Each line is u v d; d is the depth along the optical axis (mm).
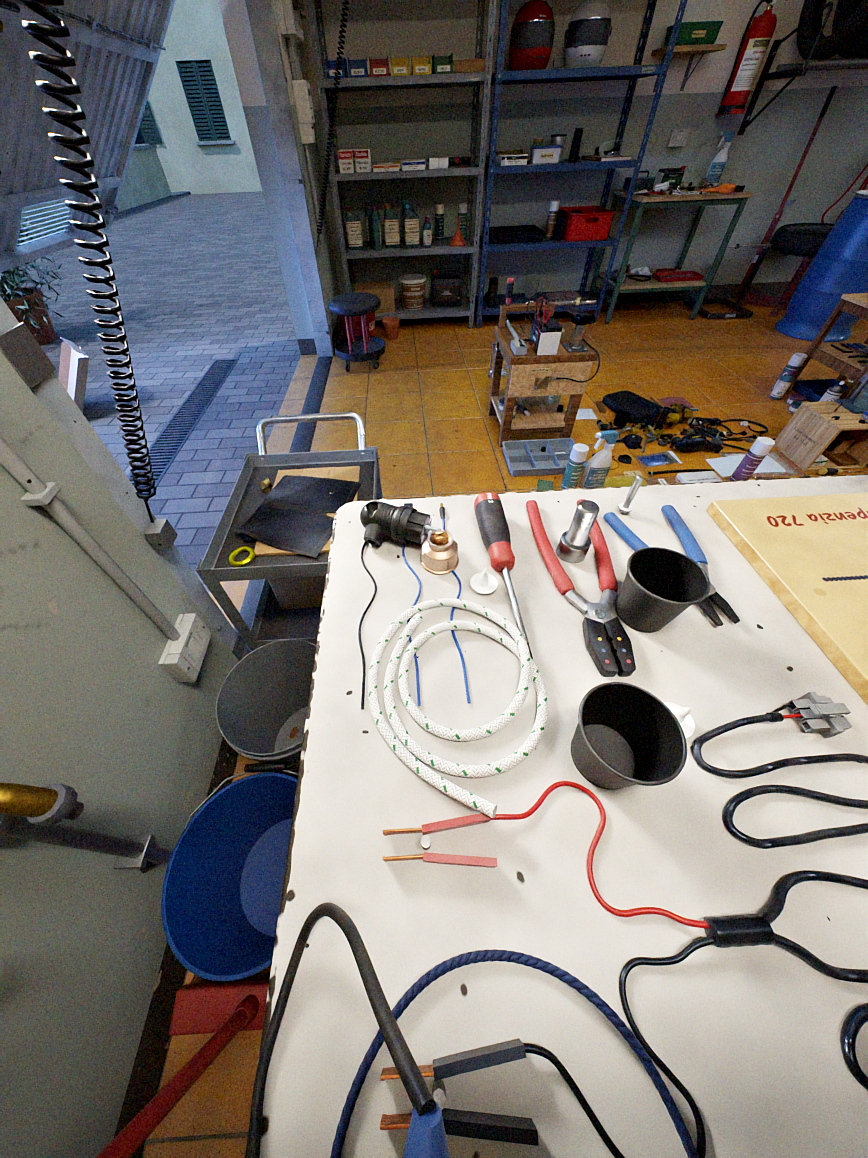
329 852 249
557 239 2866
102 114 1752
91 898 570
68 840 496
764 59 2501
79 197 1910
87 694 582
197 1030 657
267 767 772
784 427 1880
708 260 3282
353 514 466
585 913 226
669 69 2513
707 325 3071
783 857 240
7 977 452
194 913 702
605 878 236
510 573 398
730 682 315
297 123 2122
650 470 1835
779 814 255
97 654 604
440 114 2611
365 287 3059
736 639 341
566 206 2985
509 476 1836
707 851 243
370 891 235
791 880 229
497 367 2024
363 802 267
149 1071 666
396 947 219
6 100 1293
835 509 426
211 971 604
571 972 211
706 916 224
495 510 417
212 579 847
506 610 368
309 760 285
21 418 504
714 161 2774
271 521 960
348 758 286
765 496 466
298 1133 179
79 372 2175
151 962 684
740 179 2917
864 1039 193
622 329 3067
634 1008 201
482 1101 184
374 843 251
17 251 1705
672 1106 175
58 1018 511
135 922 652
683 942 217
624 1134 177
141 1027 653
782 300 3239
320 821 260
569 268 3279
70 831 499
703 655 332
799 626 348
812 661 325
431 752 287
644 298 3468
